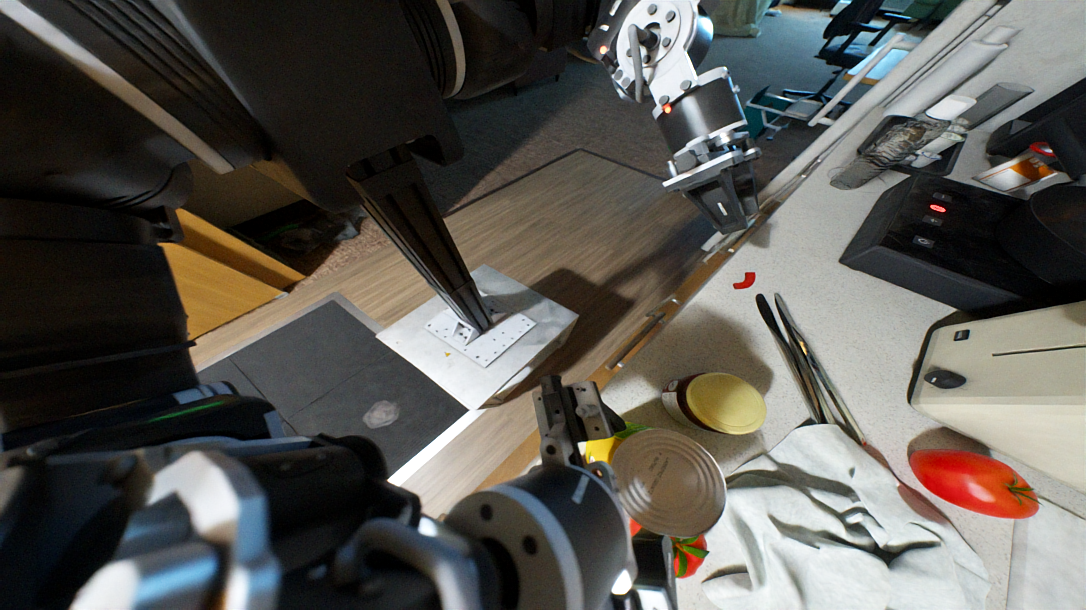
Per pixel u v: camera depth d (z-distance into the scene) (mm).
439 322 804
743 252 427
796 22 4449
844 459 256
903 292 391
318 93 161
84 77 116
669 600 117
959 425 266
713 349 336
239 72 136
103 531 76
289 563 83
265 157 187
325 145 182
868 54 2189
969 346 291
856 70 1339
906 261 355
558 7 248
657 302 1403
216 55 130
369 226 1660
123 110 126
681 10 180
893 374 324
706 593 215
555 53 2613
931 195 417
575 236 1651
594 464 136
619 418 213
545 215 1749
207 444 91
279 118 157
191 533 78
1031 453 245
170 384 167
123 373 153
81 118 117
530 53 239
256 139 167
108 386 150
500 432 1057
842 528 224
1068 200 372
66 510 86
